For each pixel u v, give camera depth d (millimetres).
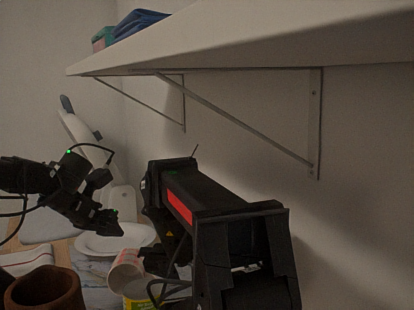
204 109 948
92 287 893
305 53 204
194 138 1032
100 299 843
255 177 745
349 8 86
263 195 723
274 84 653
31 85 1726
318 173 563
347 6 87
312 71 549
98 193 1927
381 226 468
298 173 614
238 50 168
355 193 503
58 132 1804
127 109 1819
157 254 667
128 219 1502
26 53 1698
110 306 816
